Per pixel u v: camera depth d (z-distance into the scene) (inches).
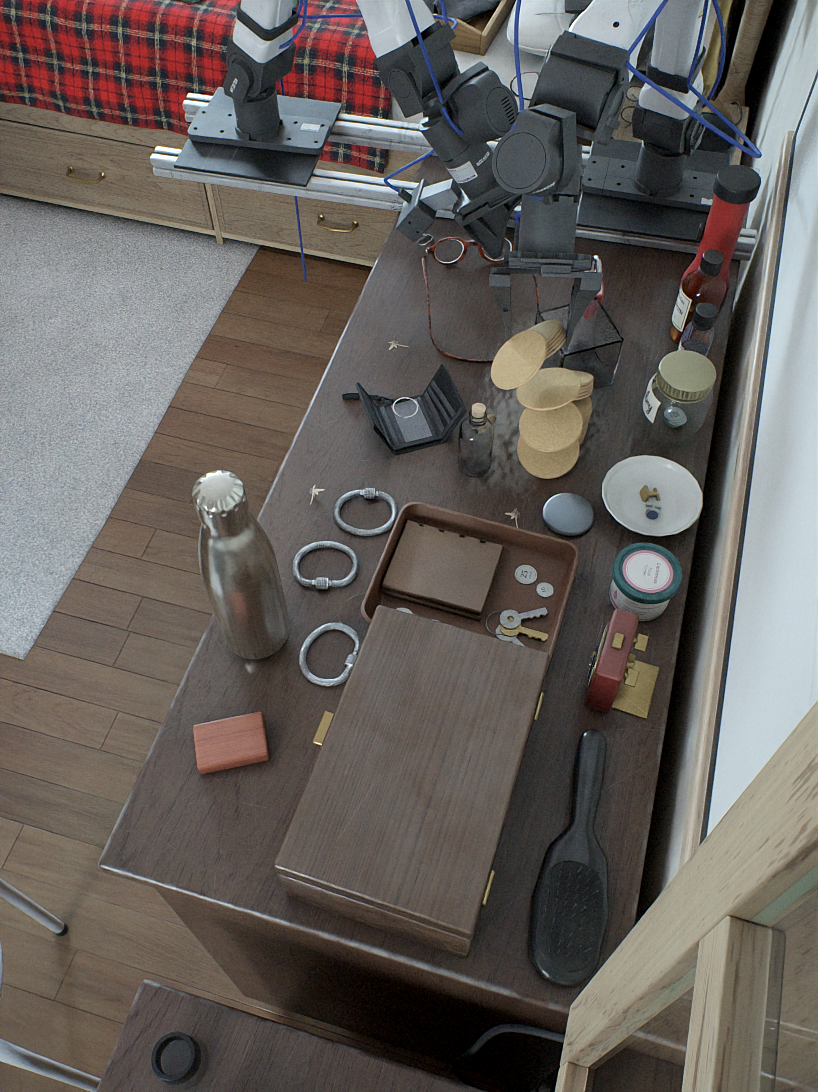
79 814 70.86
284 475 45.04
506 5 85.29
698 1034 8.44
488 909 34.46
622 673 36.12
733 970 8.21
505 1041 45.65
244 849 35.66
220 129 56.49
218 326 98.00
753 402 37.51
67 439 89.79
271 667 39.67
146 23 87.41
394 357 49.09
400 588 40.73
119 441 89.63
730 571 33.35
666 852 37.16
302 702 38.82
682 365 43.51
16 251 103.92
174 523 84.86
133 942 66.04
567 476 44.93
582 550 42.70
